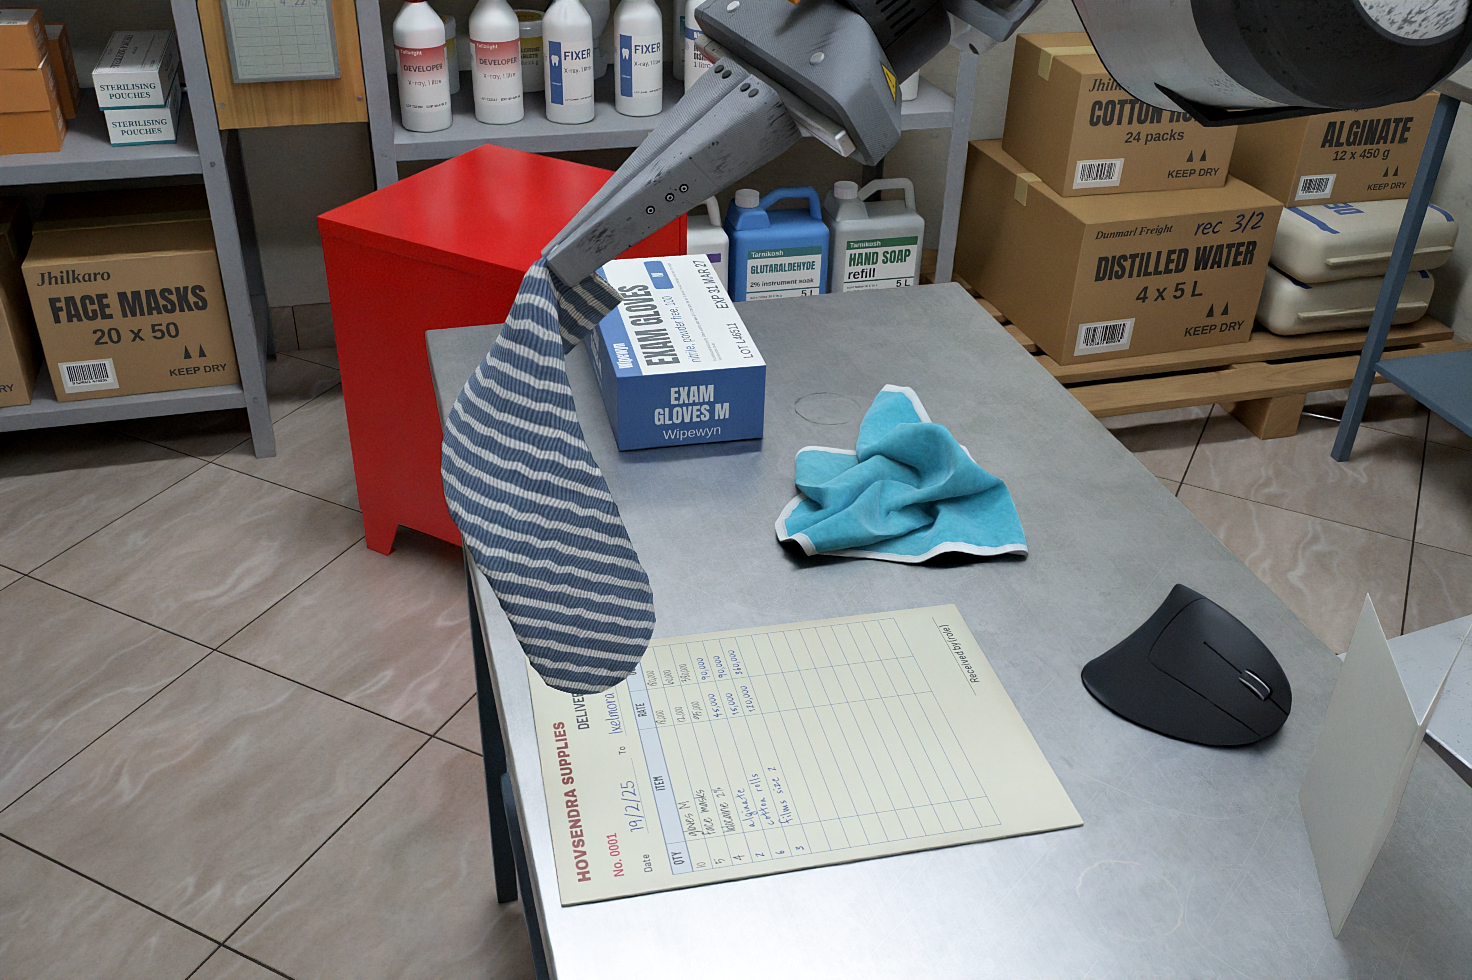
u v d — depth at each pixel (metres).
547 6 2.677
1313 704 0.867
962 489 1.018
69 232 2.398
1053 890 0.731
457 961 1.594
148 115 2.238
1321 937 0.710
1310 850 0.761
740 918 0.709
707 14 0.560
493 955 1.603
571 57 2.351
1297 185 2.747
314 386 2.780
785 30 0.522
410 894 1.676
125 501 2.400
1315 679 0.888
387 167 2.318
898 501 1.020
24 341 2.413
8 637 2.073
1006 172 2.786
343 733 1.915
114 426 2.620
